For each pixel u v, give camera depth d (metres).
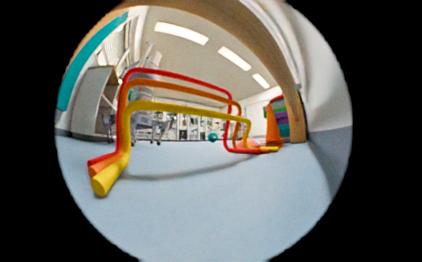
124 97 0.176
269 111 0.459
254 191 0.078
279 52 0.051
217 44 1.970
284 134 0.535
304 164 0.094
